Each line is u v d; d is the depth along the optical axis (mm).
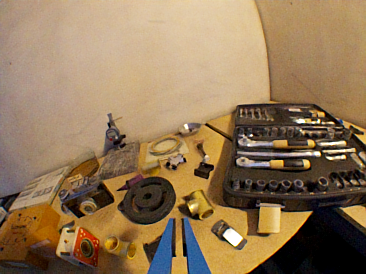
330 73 313
